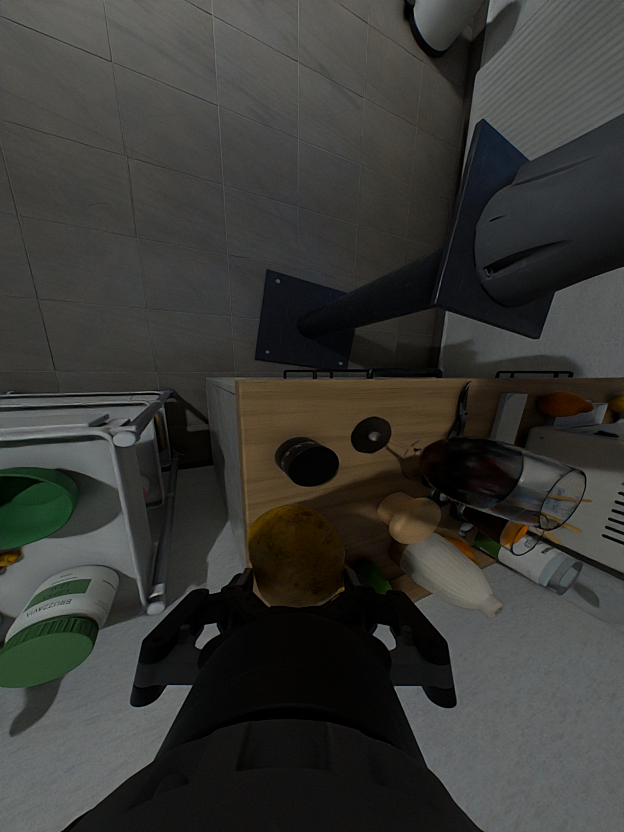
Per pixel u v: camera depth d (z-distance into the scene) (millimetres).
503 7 1090
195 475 1019
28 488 289
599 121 800
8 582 307
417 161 1238
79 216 811
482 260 409
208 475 1020
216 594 166
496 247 390
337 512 393
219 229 973
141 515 410
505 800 247
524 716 308
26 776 260
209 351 1061
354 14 987
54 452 295
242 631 96
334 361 1300
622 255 333
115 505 335
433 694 106
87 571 326
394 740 60
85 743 283
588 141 345
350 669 76
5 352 816
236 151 937
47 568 320
